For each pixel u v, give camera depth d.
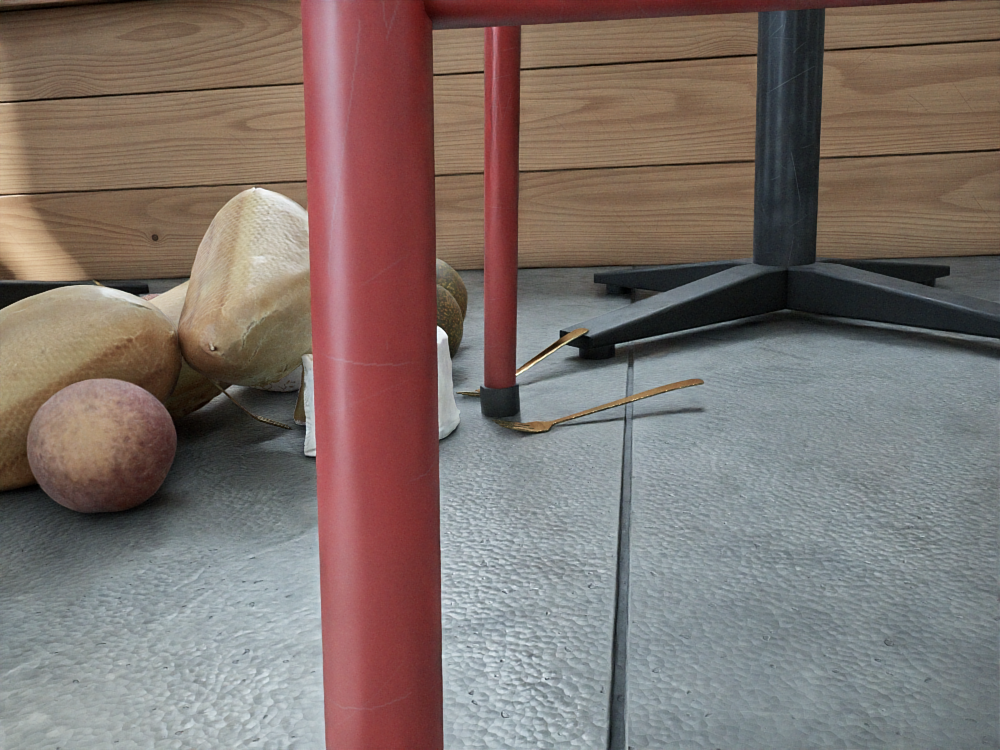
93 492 0.437
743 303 0.825
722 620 0.329
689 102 1.264
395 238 0.143
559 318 0.942
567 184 1.318
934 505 0.422
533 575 0.371
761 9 0.146
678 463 0.494
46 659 0.325
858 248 1.278
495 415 0.597
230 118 1.370
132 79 1.378
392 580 0.149
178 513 0.457
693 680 0.293
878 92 1.224
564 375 0.701
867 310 0.789
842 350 0.739
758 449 0.511
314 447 0.530
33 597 0.373
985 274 1.097
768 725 0.269
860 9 1.203
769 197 0.847
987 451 0.490
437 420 0.155
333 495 0.148
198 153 1.392
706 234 1.306
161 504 0.471
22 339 0.474
